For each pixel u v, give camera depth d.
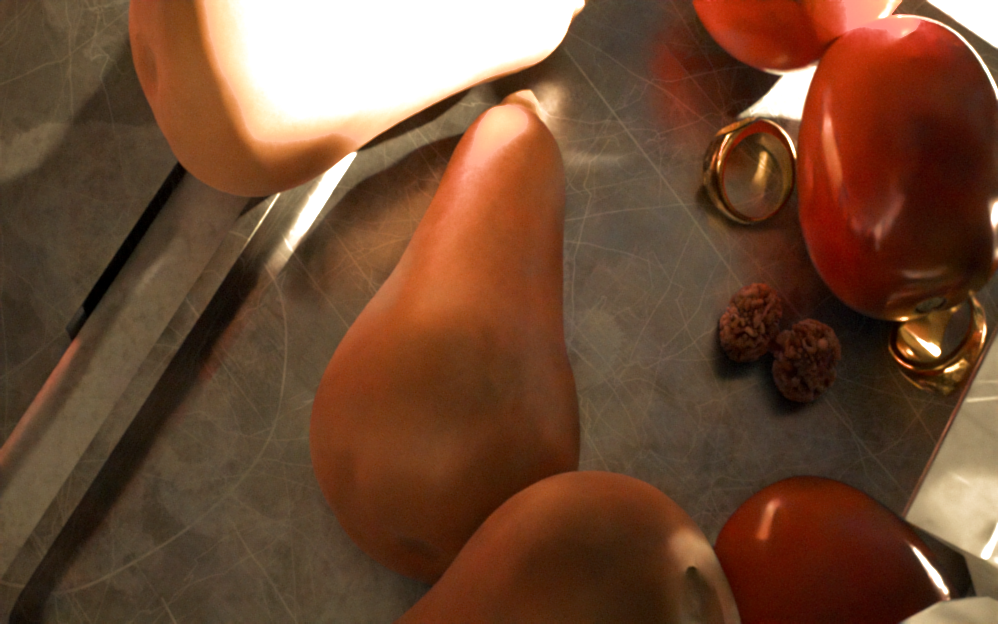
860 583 0.418
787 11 0.467
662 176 0.502
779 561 0.424
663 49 0.513
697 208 0.500
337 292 0.485
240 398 0.475
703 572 0.386
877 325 0.496
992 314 0.499
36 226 0.548
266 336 0.480
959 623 0.214
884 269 0.449
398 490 0.409
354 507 0.423
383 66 0.441
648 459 0.480
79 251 0.547
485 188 0.452
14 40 0.564
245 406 0.474
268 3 0.420
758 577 0.426
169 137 0.441
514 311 0.425
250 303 0.481
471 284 0.426
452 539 0.414
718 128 0.507
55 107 0.559
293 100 0.425
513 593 0.370
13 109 0.558
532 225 0.450
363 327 0.427
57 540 0.449
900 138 0.446
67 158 0.555
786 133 0.509
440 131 0.500
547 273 0.446
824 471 0.483
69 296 0.543
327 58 0.427
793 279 0.497
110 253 0.548
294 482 0.470
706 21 0.485
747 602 0.427
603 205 0.498
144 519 0.464
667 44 0.513
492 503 0.409
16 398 0.534
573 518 0.375
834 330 0.494
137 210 0.552
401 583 0.465
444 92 0.466
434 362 0.409
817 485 0.439
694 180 0.503
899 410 0.490
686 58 0.512
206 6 0.420
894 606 0.416
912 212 0.444
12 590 0.444
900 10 0.517
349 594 0.463
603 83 0.508
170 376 0.466
